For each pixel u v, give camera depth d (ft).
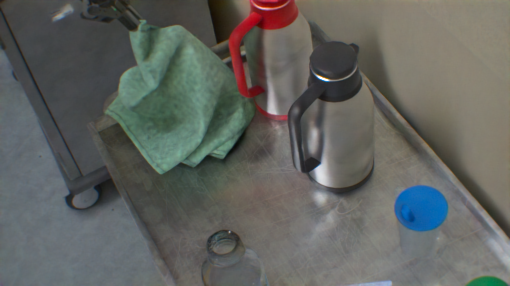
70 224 7.272
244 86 3.738
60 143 6.375
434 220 3.167
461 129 3.792
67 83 5.954
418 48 3.813
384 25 4.050
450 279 3.328
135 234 7.117
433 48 3.663
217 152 3.927
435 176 3.713
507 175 3.552
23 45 5.449
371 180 3.743
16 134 8.166
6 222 7.369
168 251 3.602
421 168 3.755
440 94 3.830
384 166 3.790
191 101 3.811
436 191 3.260
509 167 3.499
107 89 6.241
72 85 5.999
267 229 3.625
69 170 6.666
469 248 3.420
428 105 4.021
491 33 3.108
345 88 3.201
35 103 5.913
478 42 3.243
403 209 3.145
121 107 4.108
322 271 3.440
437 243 3.461
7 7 5.132
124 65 6.159
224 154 3.906
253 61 3.771
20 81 5.673
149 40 3.586
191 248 3.600
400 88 4.253
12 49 5.419
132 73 4.211
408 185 3.697
